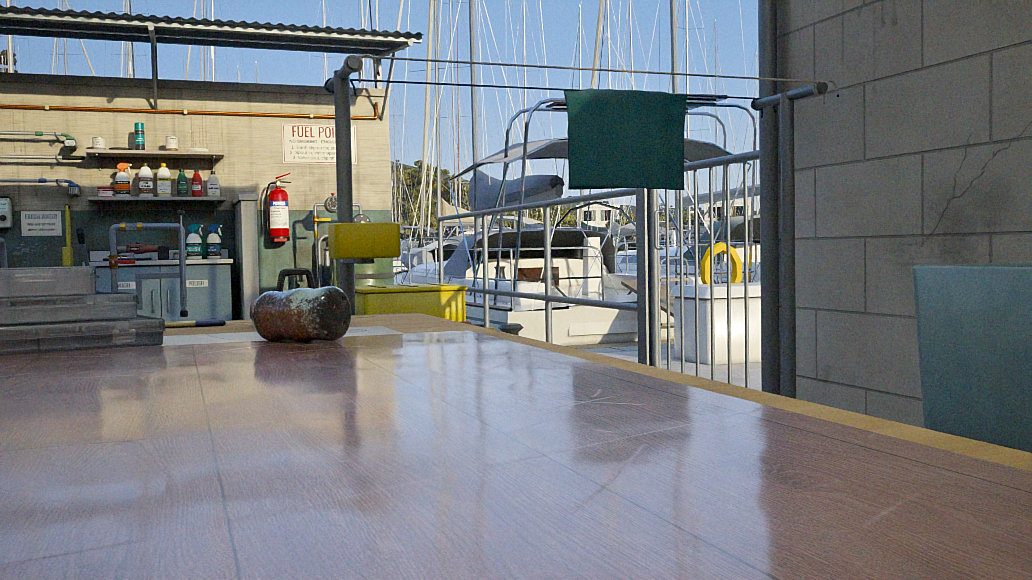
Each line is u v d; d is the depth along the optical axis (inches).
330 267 267.22
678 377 22.99
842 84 110.58
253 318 33.62
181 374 24.96
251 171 272.78
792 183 110.19
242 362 27.49
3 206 246.78
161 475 13.47
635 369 24.66
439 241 298.96
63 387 22.87
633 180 109.45
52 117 254.14
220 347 32.12
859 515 10.83
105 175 259.16
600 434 15.84
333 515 11.24
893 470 12.94
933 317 65.13
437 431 16.37
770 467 13.25
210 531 10.68
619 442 15.15
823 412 17.82
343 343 32.71
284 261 276.81
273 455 14.67
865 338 108.22
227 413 18.65
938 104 96.87
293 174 277.00
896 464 13.29
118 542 10.33
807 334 118.15
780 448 14.48
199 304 246.40
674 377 23.00
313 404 19.57
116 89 259.52
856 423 16.67
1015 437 59.49
